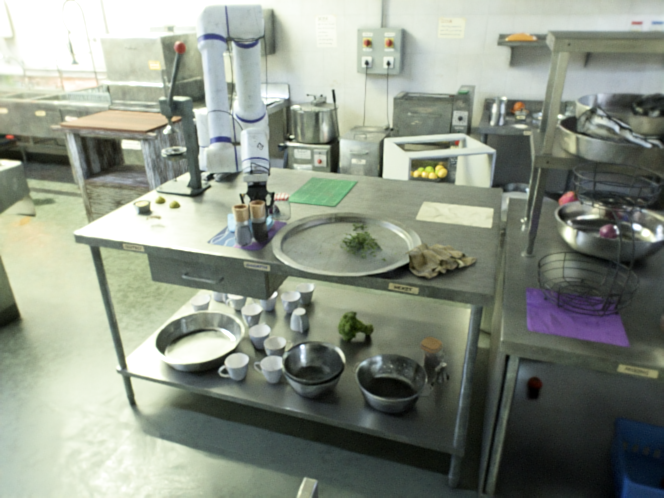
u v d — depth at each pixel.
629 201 4.063
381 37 4.246
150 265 1.944
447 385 2.171
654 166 1.488
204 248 1.846
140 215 2.142
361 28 4.269
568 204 2.006
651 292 1.613
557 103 1.608
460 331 2.525
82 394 2.464
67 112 4.836
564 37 1.504
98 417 2.326
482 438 1.982
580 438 1.902
